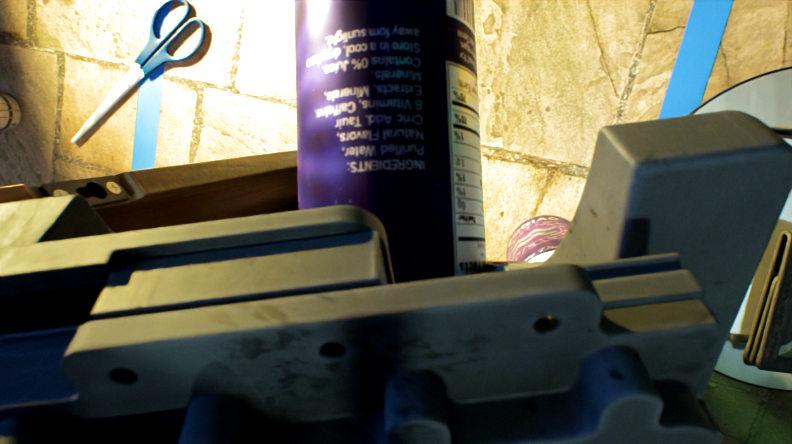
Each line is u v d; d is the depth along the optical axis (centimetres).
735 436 40.7
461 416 5.5
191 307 5.3
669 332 5.1
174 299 5.3
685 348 5.3
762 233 6.8
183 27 44.9
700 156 6.1
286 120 44.7
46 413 5.3
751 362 34.2
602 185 7.1
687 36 36.6
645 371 5.0
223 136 46.4
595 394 5.0
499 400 5.6
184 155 47.6
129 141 48.7
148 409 5.4
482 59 40.1
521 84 39.7
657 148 6.3
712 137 6.3
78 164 50.5
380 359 5.1
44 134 50.8
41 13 48.5
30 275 5.7
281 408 5.5
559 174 40.3
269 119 45.1
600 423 5.0
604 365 5.0
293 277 5.3
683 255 7.0
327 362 5.1
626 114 38.4
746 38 35.8
